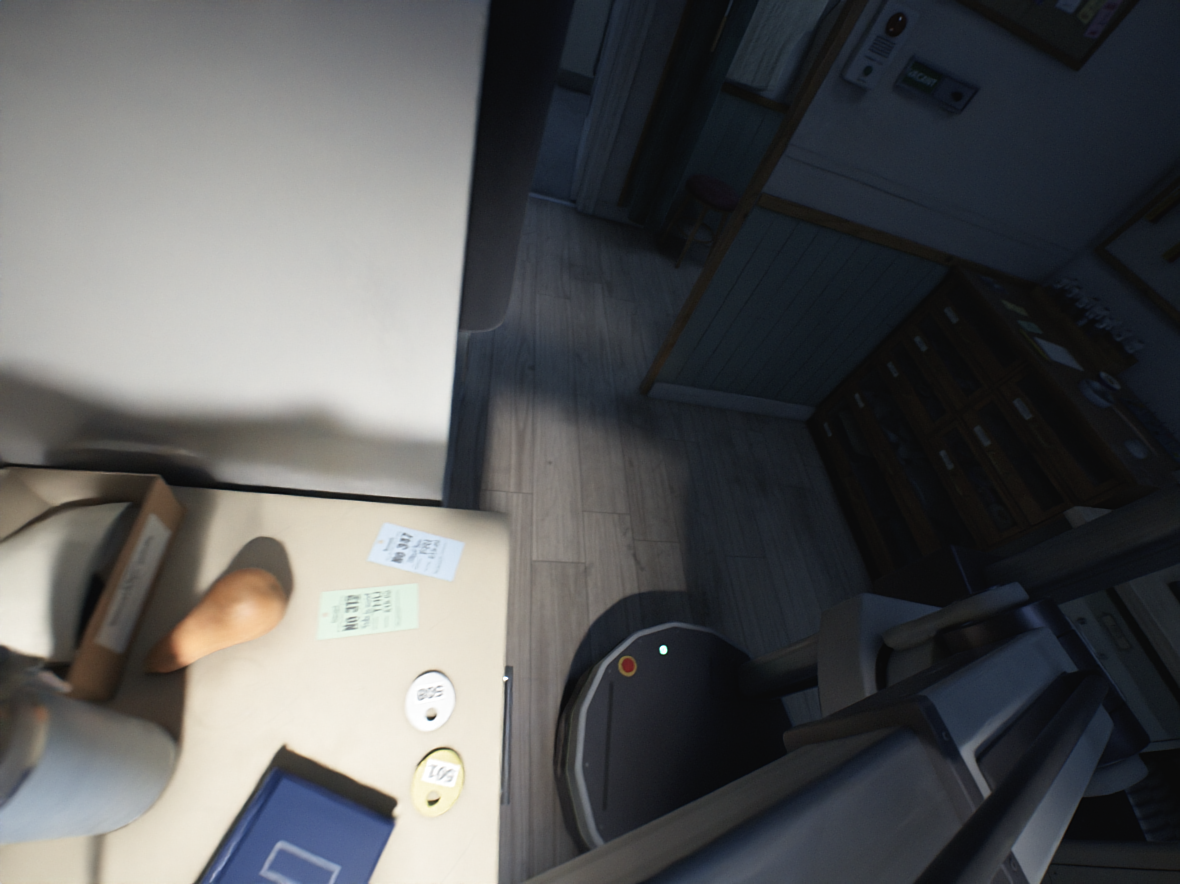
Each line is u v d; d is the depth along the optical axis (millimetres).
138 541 428
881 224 1554
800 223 1526
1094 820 514
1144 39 1159
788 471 2151
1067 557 599
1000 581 673
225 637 422
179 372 413
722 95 2516
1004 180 1455
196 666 434
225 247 325
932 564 739
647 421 2067
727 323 1848
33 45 226
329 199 305
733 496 1962
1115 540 553
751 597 1702
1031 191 1491
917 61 1176
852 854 175
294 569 510
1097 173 1453
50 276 328
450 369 438
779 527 1937
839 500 2135
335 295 364
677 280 2841
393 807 419
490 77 380
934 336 1855
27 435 463
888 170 1408
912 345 1834
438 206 315
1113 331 1574
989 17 1102
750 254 1607
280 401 453
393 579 536
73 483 445
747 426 2248
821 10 2203
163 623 445
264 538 519
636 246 2933
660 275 2816
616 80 2424
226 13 226
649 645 1233
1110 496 1197
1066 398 1305
